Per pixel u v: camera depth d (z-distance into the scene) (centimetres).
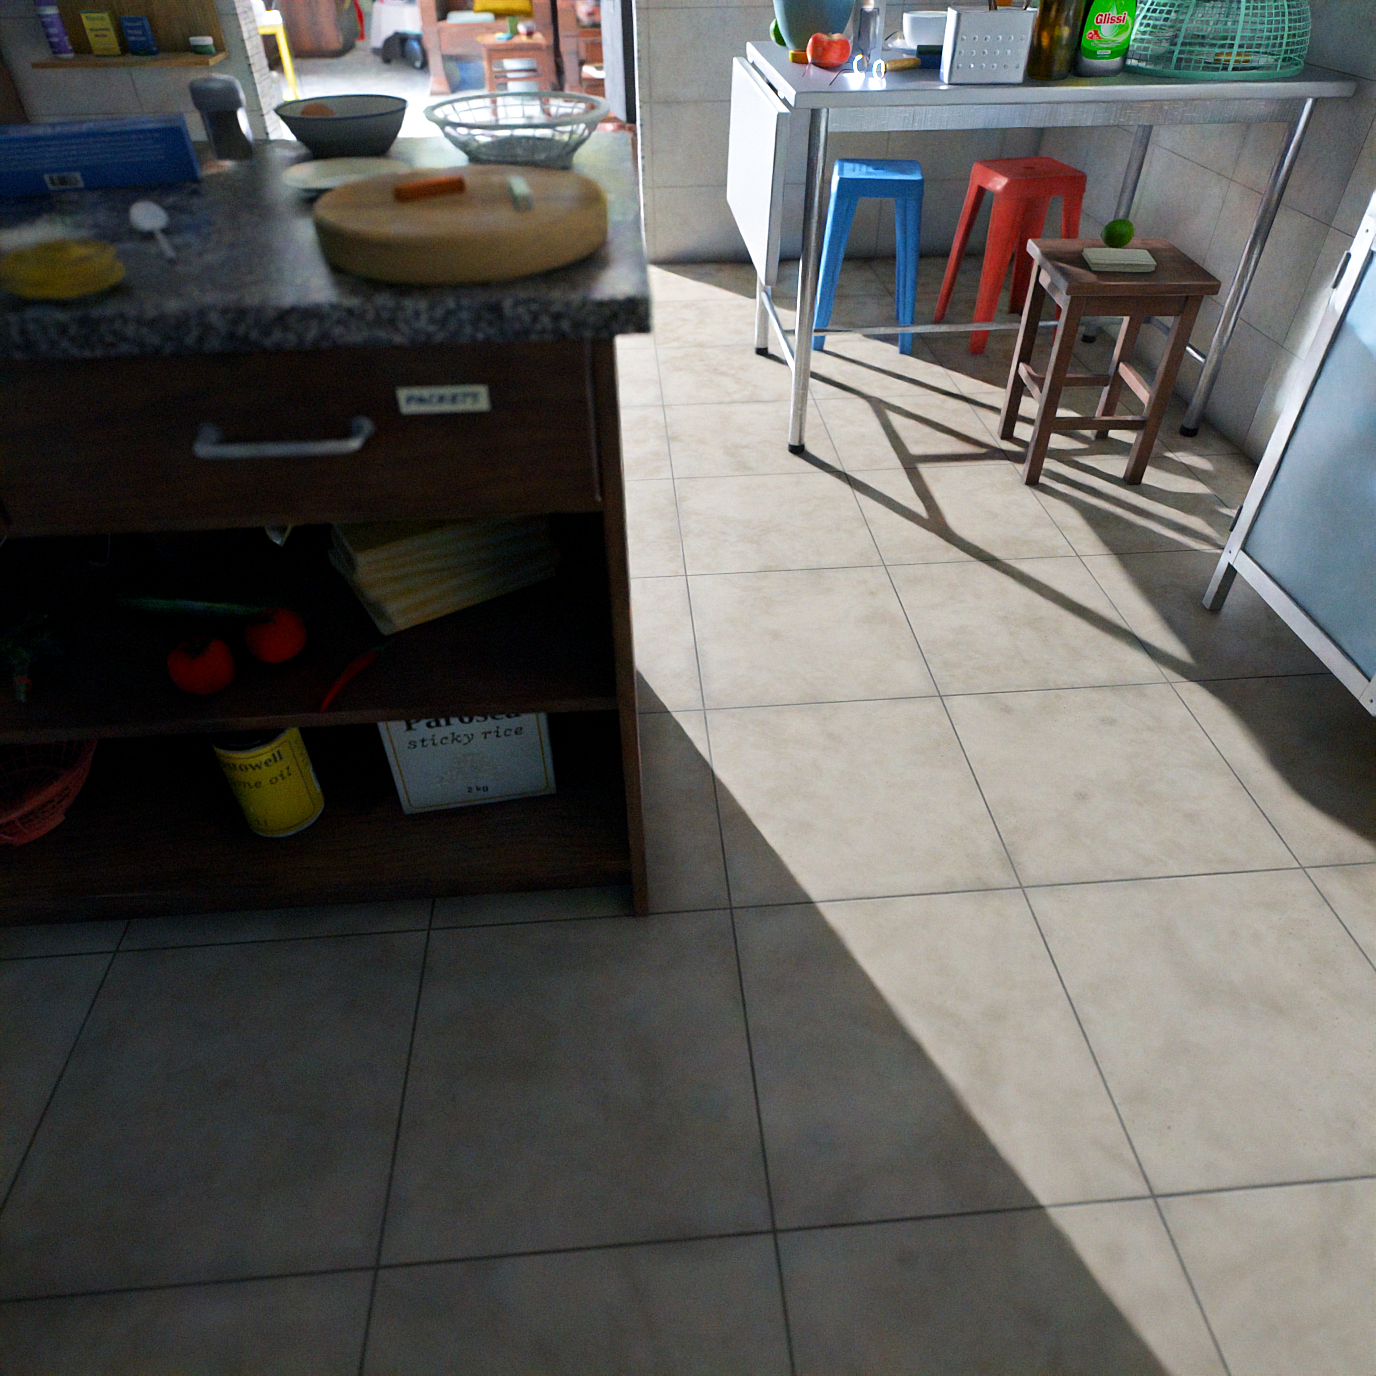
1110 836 136.1
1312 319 201.6
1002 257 258.4
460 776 121.3
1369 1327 89.9
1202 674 163.6
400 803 125.5
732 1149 102.8
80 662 107.4
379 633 111.3
